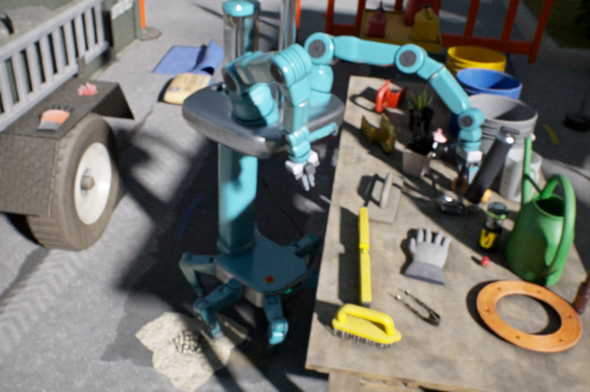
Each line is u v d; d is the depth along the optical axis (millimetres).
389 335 1427
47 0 3855
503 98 2237
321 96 2145
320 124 2081
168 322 2589
